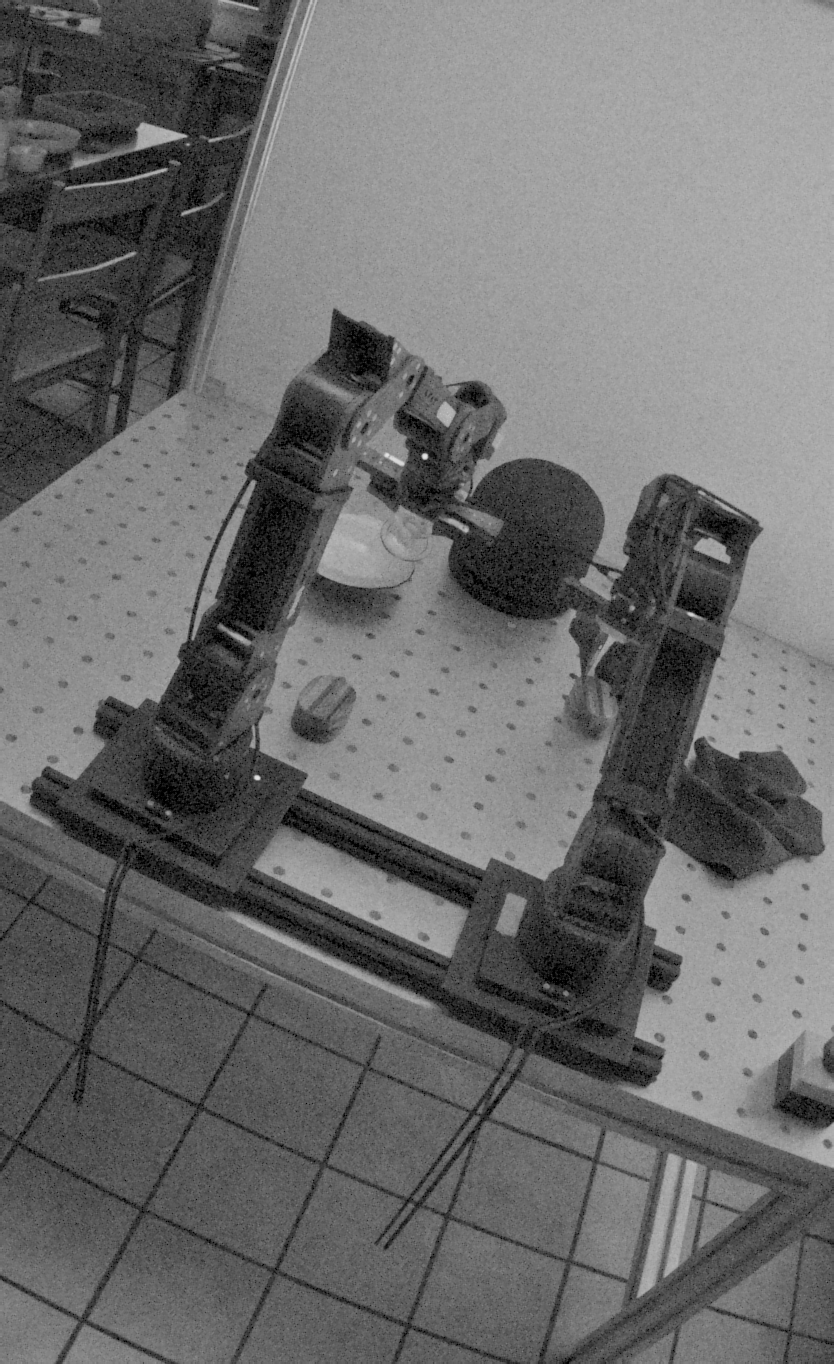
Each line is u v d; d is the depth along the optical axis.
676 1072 1.055
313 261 1.681
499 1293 1.519
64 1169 1.477
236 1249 1.464
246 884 1.046
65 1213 1.423
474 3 1.405
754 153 1.409
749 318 1.536
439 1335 1.441
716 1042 1.099
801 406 1.578
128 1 4.093
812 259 1.462
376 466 1.297
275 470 0.963
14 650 1.233
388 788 1.251
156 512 1.527
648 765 1.057
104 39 4.033
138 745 1.110
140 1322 1.330
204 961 1.849
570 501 1.531
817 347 1.525
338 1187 1.594
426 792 1.264
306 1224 1.529
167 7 4.072
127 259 2.277
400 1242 1.548
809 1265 1.677
